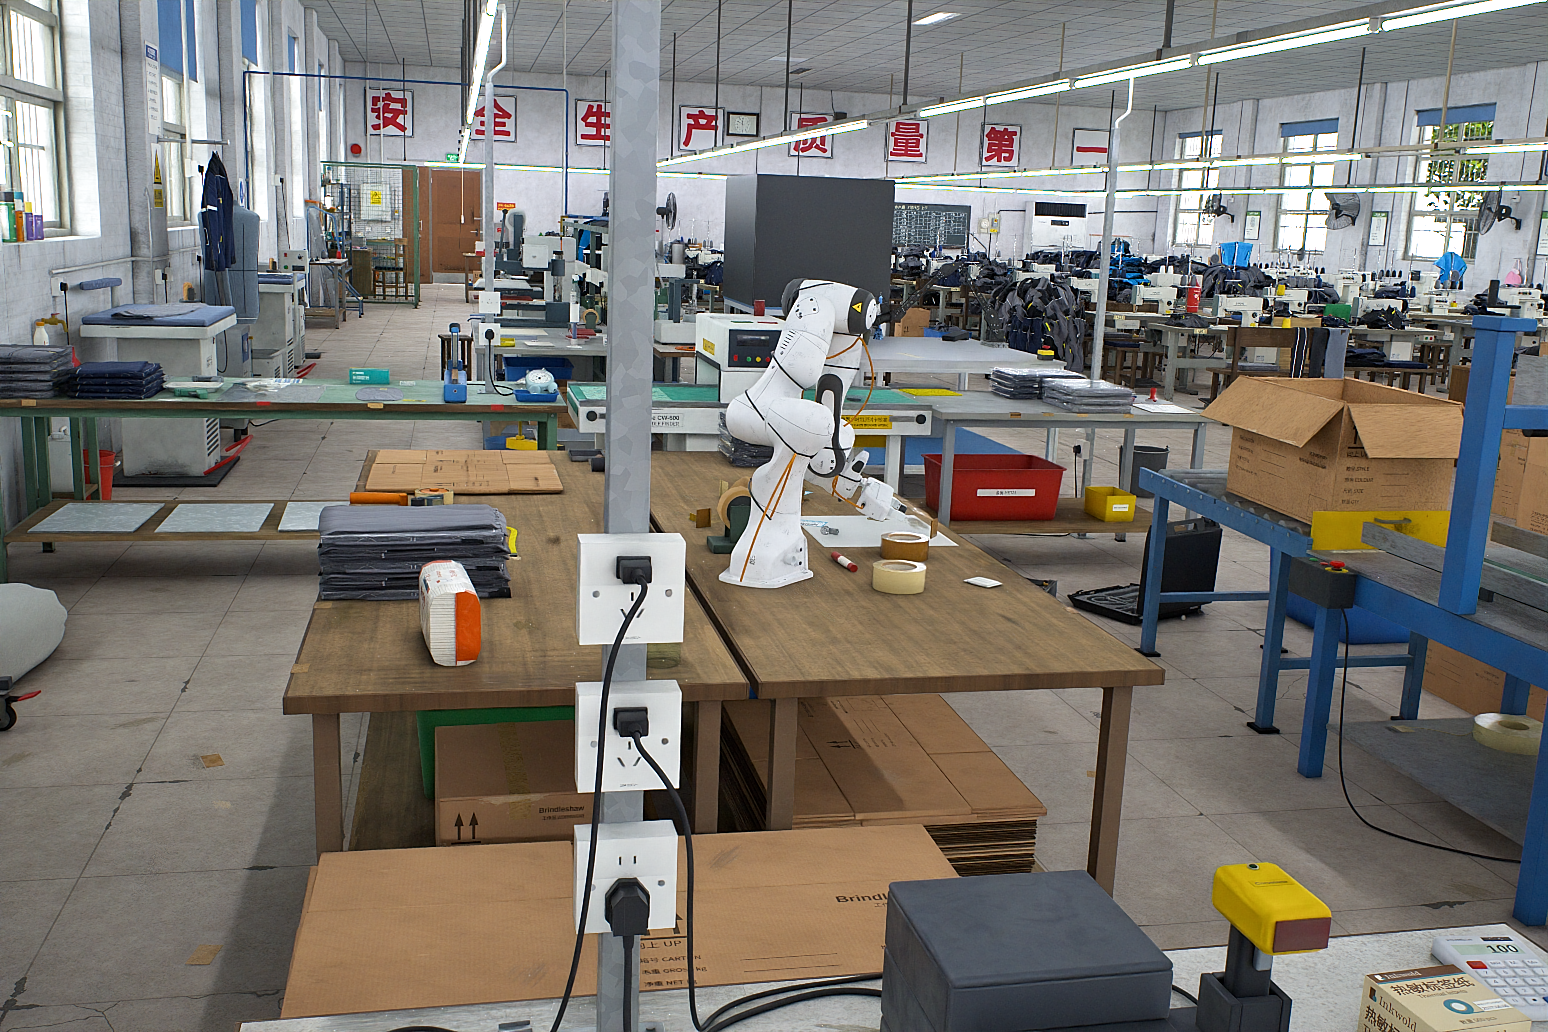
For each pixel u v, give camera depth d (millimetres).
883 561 3123
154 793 3716
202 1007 2746
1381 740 3973
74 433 6459
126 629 5098
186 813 3605
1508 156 20389
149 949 2949
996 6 16855
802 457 3081
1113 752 2655
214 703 4393
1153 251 30801
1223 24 17516
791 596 2992
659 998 1440
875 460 7905
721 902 2144
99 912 3091
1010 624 2849
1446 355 16110
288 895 3203
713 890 2182
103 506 6004
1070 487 8679
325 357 14124
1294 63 21099
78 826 3505
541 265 9278
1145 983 1216
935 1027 1215
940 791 2916
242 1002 2769
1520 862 3630
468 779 2739
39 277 6948
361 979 1890
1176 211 30113
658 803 3787
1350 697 4902
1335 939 1618
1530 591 3457
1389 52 19422
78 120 8016
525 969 1933
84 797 3673
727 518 3351
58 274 7283
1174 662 5221
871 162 29085
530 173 27701
